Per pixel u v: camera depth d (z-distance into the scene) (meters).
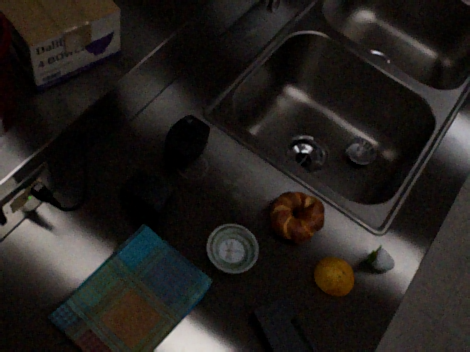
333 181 1.409
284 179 1.158
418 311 2.071
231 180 1.134
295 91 1.523
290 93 1.519
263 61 1.314
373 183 1.422
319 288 1.048
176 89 1.228
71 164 1.051
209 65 1.280
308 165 1.456
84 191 0.997
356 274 1.076
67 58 0.965
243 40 1.339
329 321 1.019
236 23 1.364
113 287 0.966
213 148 1.166
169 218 1.067
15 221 0.992
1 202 0.910
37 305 0.942
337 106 1.505
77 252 1.001
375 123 1.477
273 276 1.044
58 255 0.992
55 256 0.990
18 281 0.957
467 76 1.412
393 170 1.429
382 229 1.134
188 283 0.991
